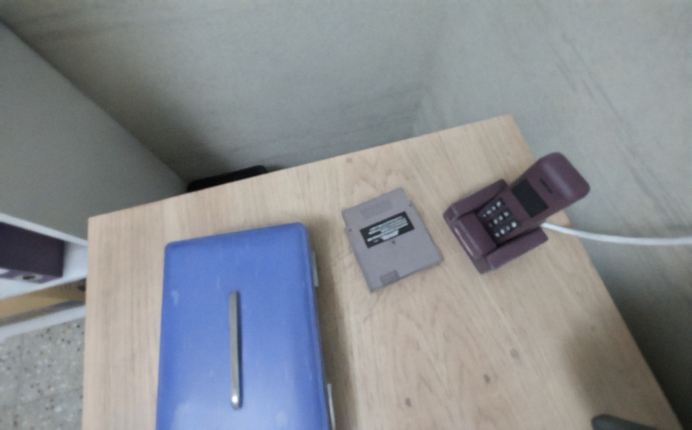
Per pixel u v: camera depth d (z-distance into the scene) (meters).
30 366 1.078
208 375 0.307
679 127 0.335
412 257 0.407
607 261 0.465
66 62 0.597
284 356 0.310
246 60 0.696
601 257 0.474
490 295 0.402
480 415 0.357
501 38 0.570
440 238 0.430
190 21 0.586
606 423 0.246
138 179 0.771
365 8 0.654
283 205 0.455
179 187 0.991
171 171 0.963
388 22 0.700
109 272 0.430
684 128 0.331
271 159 1.088
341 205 0.452
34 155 0.495
